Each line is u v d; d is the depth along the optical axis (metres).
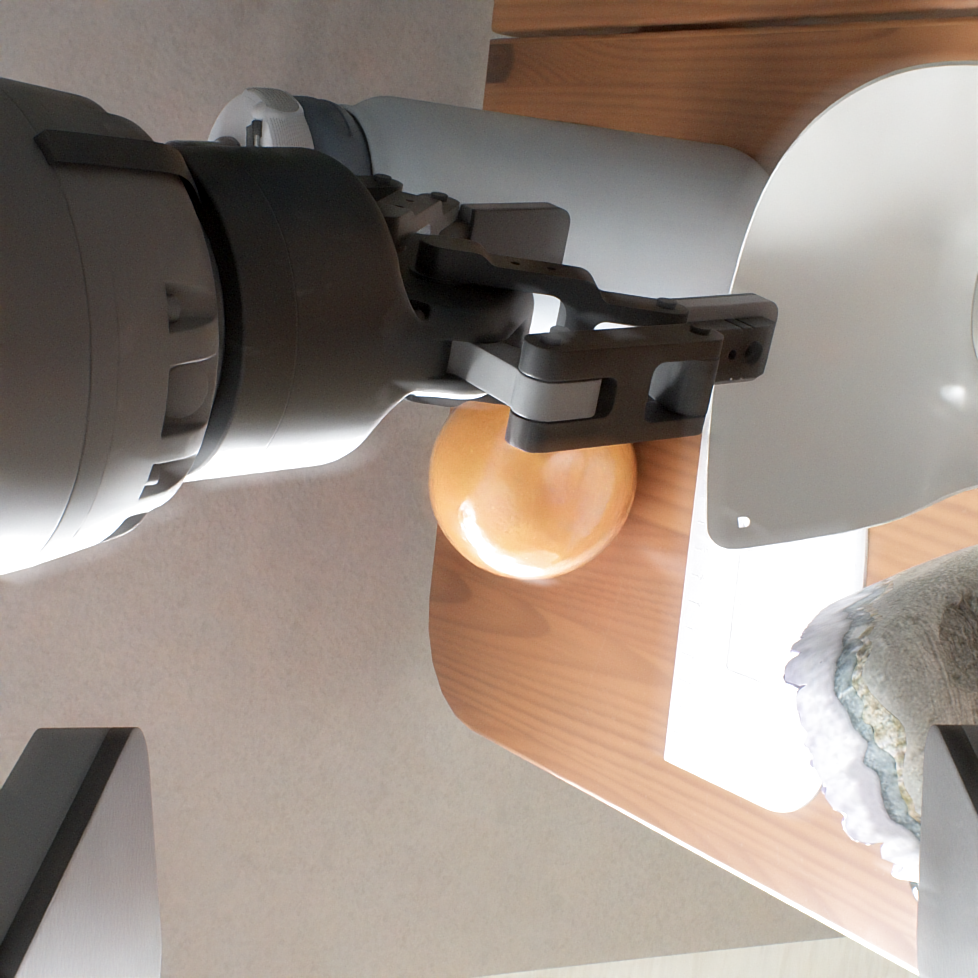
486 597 0.874
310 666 0.914
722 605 0.729
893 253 0.553
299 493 0.896
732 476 0.564
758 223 0.542
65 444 0.382
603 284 0.660
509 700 0.856
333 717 0.925
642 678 0.774
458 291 0.471
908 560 0.651
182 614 0.876
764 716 0.708
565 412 0.445
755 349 0.511
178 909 0.900
